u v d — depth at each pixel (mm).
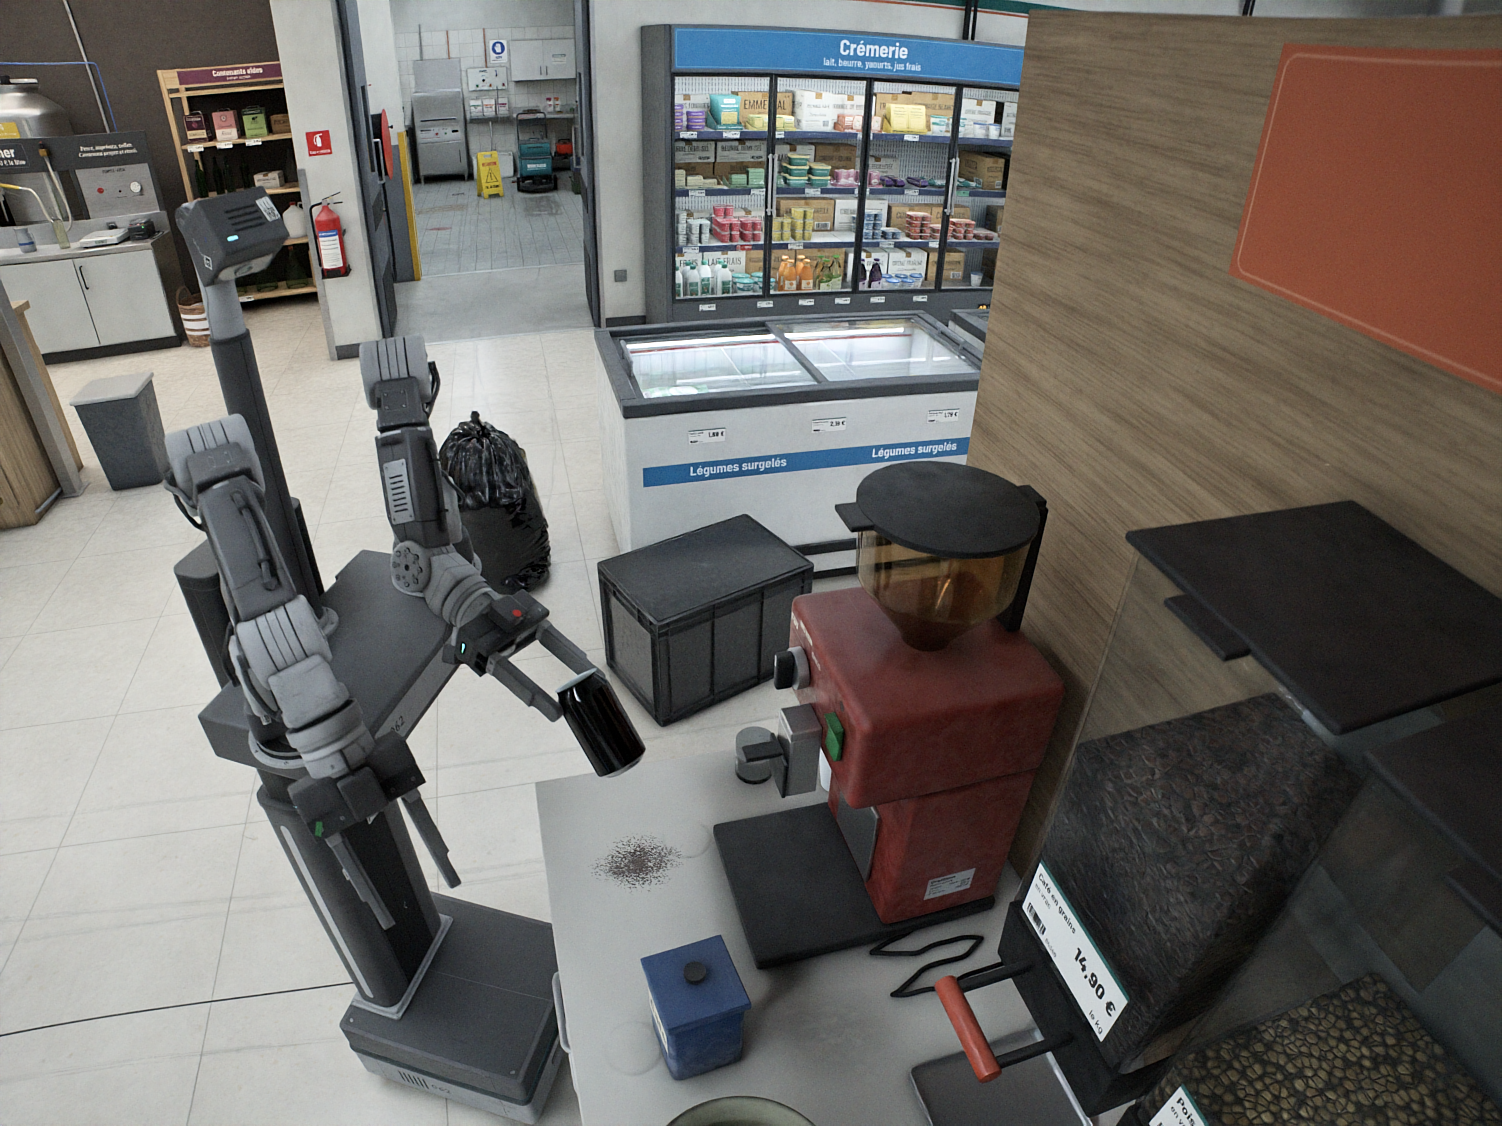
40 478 3792
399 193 6809
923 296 5630
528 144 10804
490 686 2908
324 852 1373
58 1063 1700
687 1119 764
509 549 3227
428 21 11234
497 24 11531
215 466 738
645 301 5994
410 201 6871
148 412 3941
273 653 663
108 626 3078
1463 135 490
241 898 2124
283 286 6746
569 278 7255
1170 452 836
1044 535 1088
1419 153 519
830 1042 1027
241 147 6211
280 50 4443
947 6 5339
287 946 2019
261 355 5694
